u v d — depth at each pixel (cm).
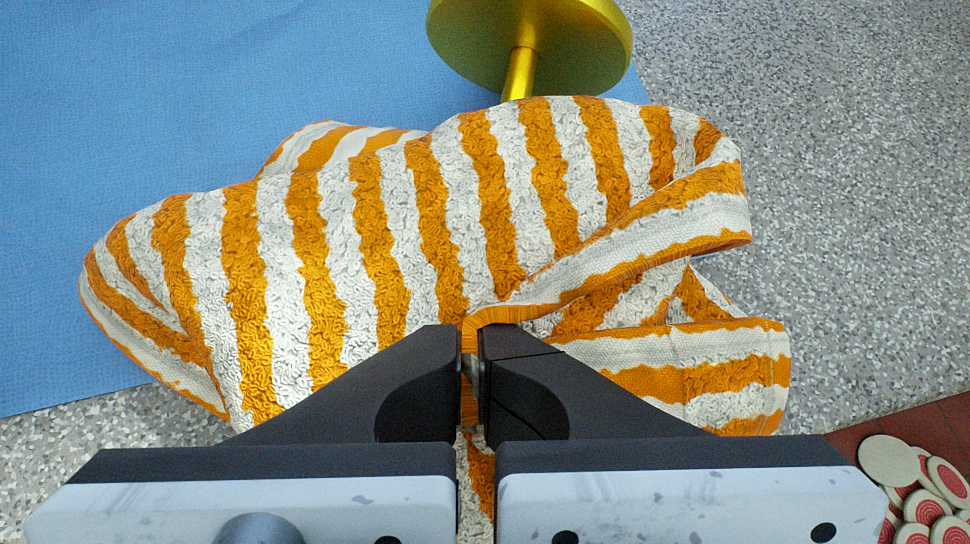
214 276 13.0
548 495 5.3
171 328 15.1
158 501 5.1
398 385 9.5
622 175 14.5
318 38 21.2
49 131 18.8
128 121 19.2
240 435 7.8
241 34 21.0
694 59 22.2
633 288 13.3
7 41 20.2
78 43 20.4
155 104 19.6
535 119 14.7
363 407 8.7
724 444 6.2
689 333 13.0
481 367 11.0
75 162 18.4
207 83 20.1
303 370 12.9
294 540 5.1
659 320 13.7
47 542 5.1
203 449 5.9
